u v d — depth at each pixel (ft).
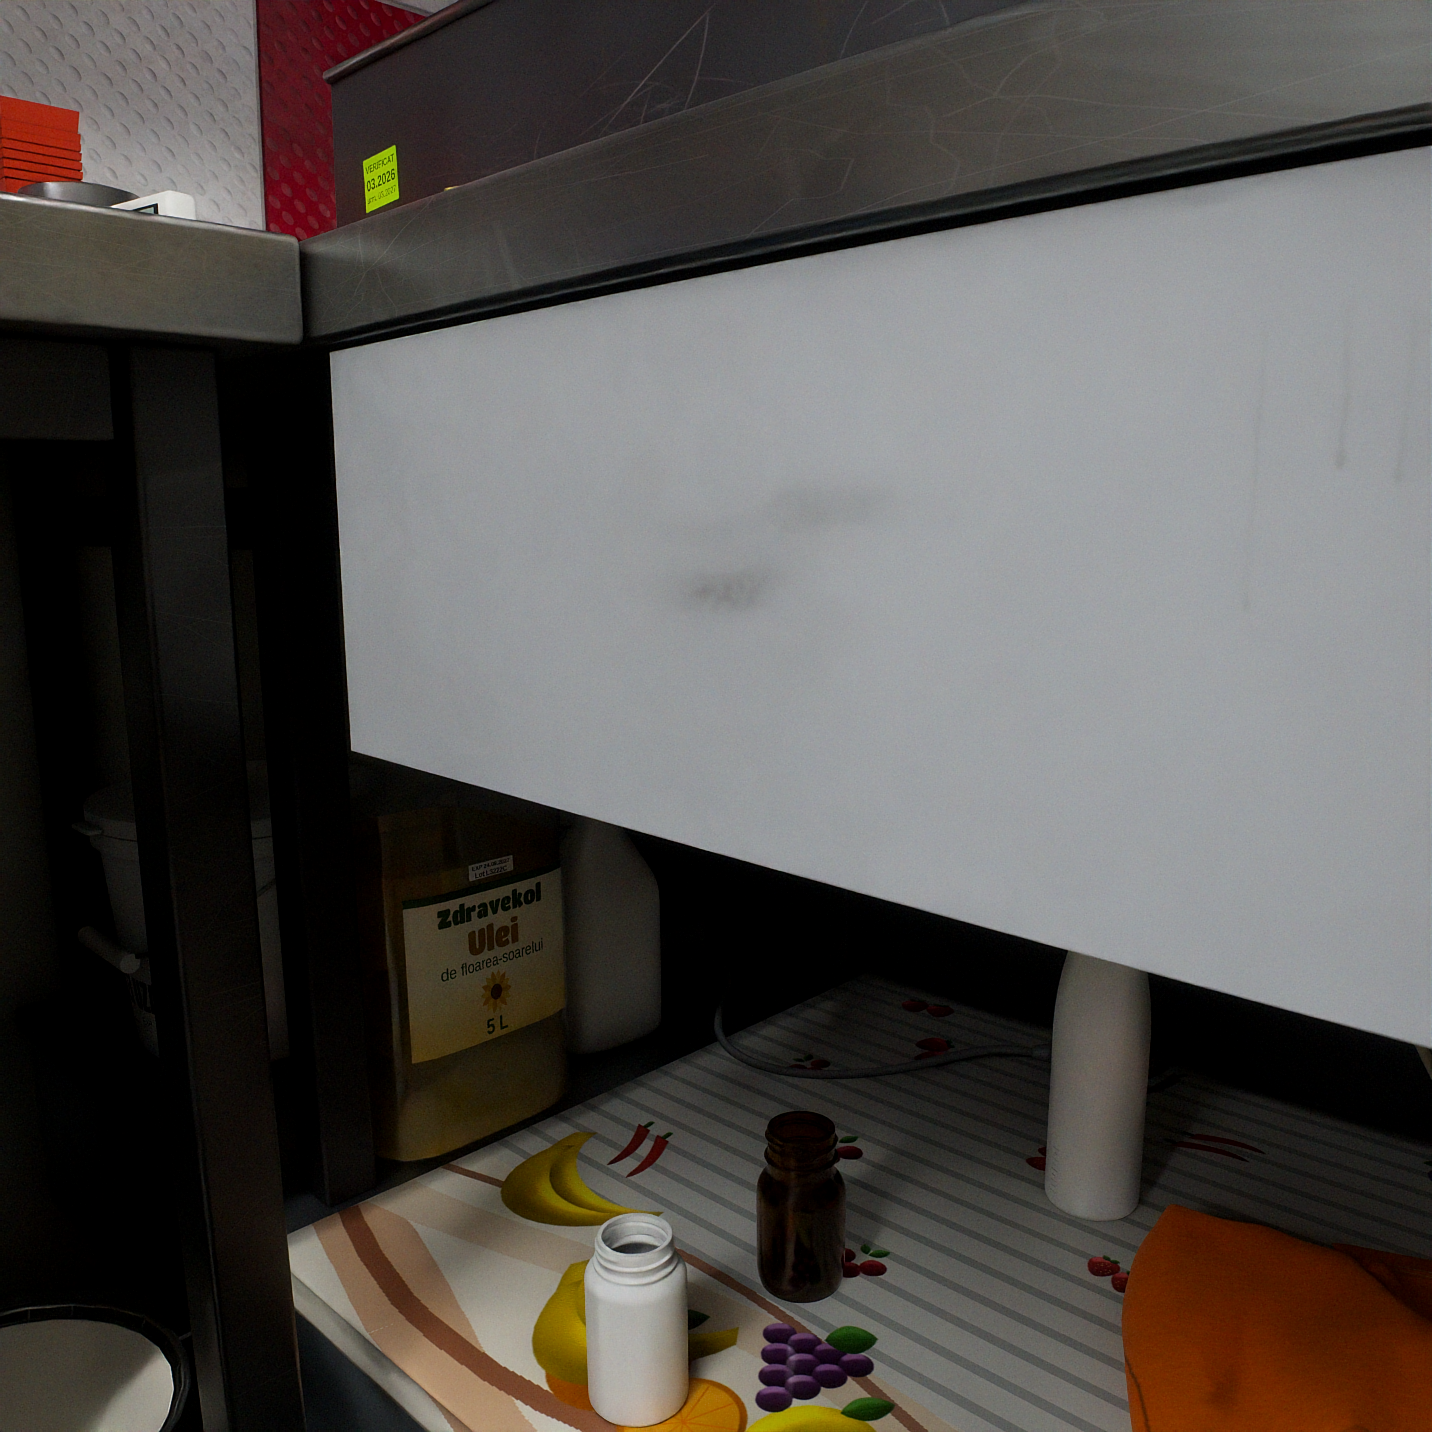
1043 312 0.808
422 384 1.319
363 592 1.459
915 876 0.943
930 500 0.890
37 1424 2.342
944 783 0.914
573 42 1.862
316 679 2.216
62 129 2.493
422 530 1.354
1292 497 0.713
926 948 3.502
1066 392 0.805
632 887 3.054
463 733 1.349
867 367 0.913
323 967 2.291
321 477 2.177
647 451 1.089
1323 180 0.677
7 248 1.191
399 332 1.351
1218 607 0.753
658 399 1.071
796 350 0.957
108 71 3.201
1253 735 0.748
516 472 1.224
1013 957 3.301
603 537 1.145
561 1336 1.980
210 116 3.417
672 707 1.109
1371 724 0.699
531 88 1.944
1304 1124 2.642
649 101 1.767
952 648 0.893
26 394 1.308
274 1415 1.648
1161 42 0.716
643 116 1.780
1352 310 0.676
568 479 1.169
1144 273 0.757
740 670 1.044
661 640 1.108
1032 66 0.776
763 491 1.000
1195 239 0.732
